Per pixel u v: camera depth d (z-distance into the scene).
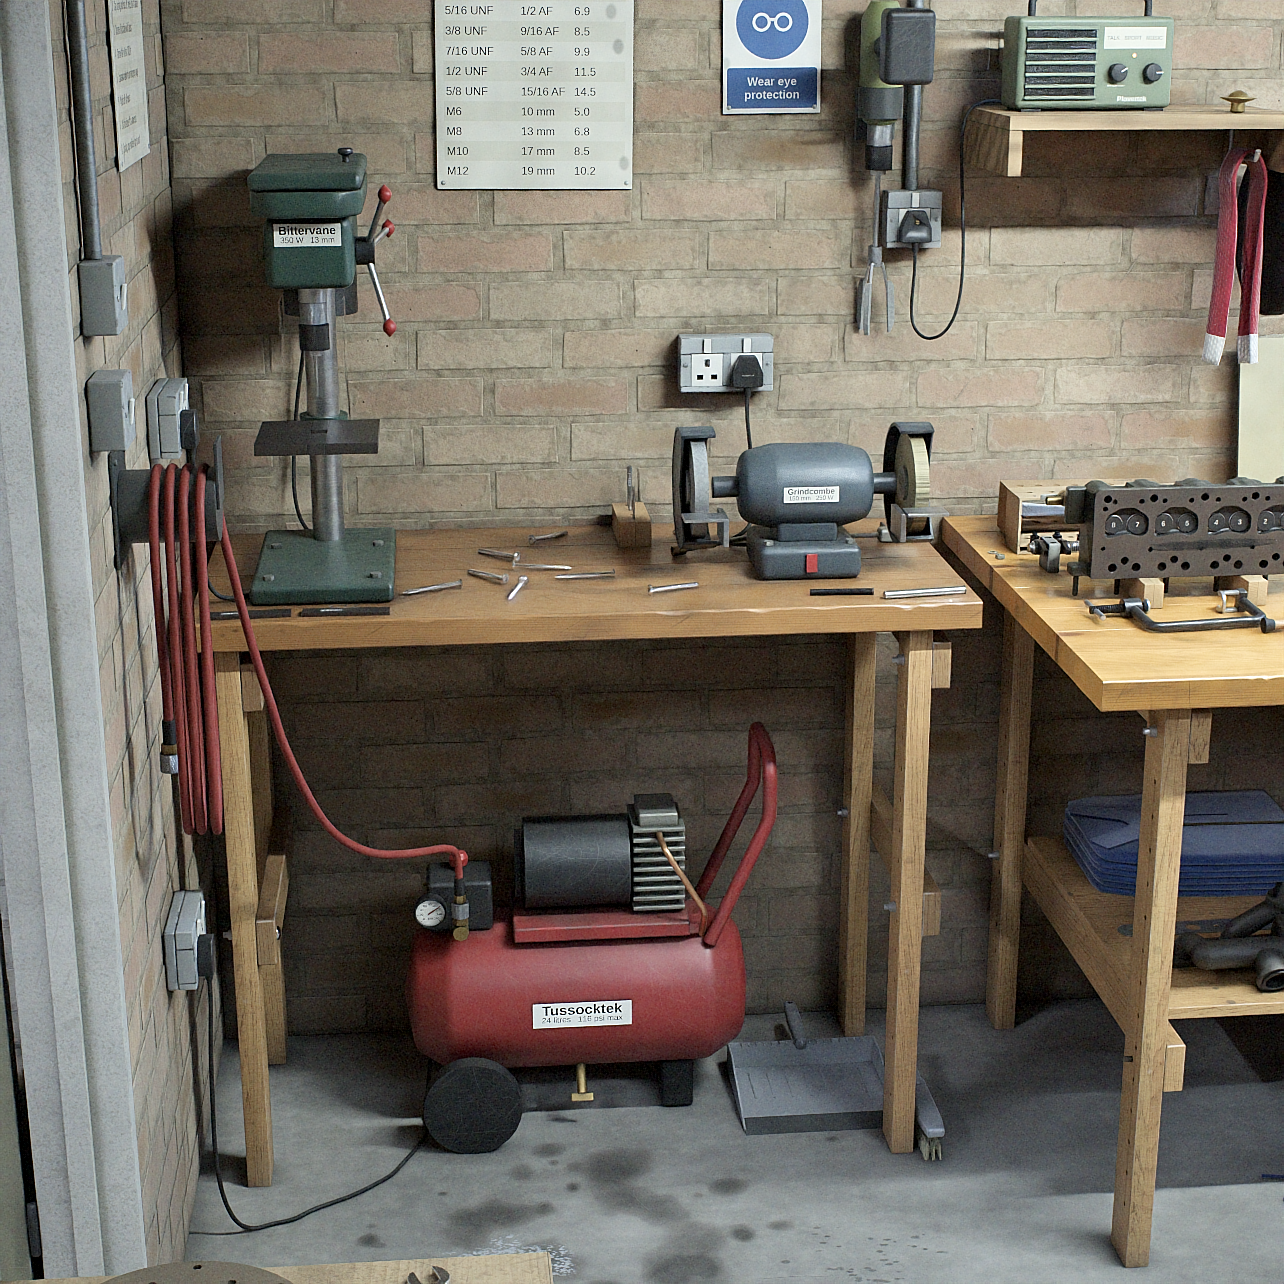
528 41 3.249
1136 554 3.012
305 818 3.575
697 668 3.567
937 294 3.429
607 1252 3.054
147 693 2.854
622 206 3.340
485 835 3.614
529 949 3.315
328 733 3.536
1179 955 3.099
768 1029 3.705
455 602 3.043
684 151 3.326
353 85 3.249
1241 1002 2.999
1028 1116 3.418
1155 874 2.839
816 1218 3.137
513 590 3.070
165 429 2.915
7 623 2.385
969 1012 3.764
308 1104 3.459
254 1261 3.033
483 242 3.335
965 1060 3.596
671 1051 3.360
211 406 3.365
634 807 3.377
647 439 3.449
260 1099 3.179
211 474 2.613
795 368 3.441
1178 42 3.351
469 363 3.386
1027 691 3.528
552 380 3.407
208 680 2.613
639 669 3.560
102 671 2.471
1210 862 3.328
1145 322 3.475
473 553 3.303
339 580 3.050
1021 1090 3.498
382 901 3.631
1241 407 3.471
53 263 2.280
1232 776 3.720
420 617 2.972
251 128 3.253
